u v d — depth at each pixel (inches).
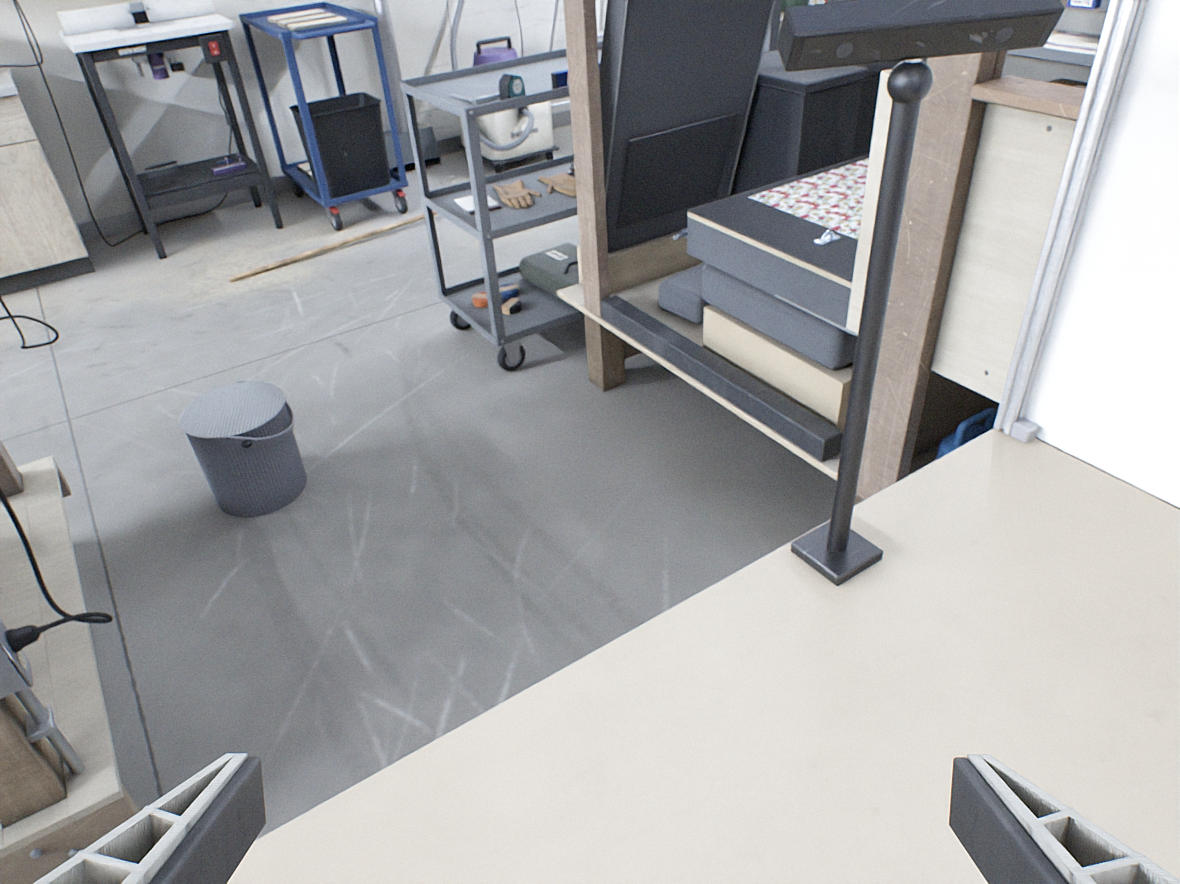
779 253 70.51
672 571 79.34
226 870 4.24
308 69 167.10
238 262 147.18
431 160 188.04
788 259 69.85
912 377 57.96
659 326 87.34
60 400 112.35
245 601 79.67
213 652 74.77
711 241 77.65
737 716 25.77
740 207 78.67
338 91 169.95
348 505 90.42
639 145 87.82
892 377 59.52
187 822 4.01
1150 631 27.40
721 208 78.77
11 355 123.86
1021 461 34.86
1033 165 46.91
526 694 26.92
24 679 49.60
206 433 83.88
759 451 93.60
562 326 120.41
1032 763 23.90
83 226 158.82
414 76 178.88
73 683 60.71
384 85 147.91
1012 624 27.98
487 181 114.37
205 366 117.45
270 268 142.94
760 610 29.17
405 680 70.91
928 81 20.99
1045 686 25.95
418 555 83.34
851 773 24.00
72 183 154.77
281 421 87.32
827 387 71.49
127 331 127.90
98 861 3.71
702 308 90.33
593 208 87.18
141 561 85.20
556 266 116.60
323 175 149.57
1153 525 31.34
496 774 24.68
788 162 93.07
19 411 110.70
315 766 64.76
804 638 28.06
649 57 81.40
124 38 131.66
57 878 3.61
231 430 84.05
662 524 84.79
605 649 28.21
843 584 29.91
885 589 29.60
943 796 23.27
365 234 150.53
